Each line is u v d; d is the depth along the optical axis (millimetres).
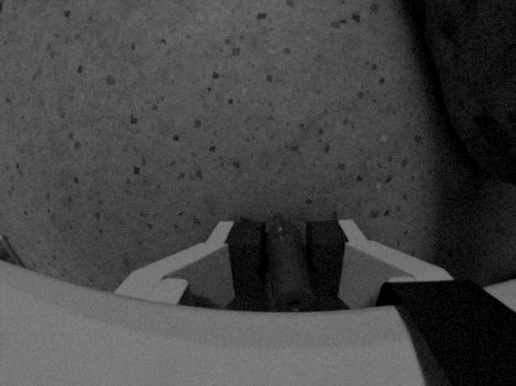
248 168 72
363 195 74
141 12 59
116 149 70
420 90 65
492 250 81
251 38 62
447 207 75
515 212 76
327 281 57
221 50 63
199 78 65
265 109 68
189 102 67
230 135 70
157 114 68
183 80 65
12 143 69
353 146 70
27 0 53
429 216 76
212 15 60
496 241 80
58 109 66
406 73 63
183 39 62
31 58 60
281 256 57
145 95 66
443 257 81
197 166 72
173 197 75
